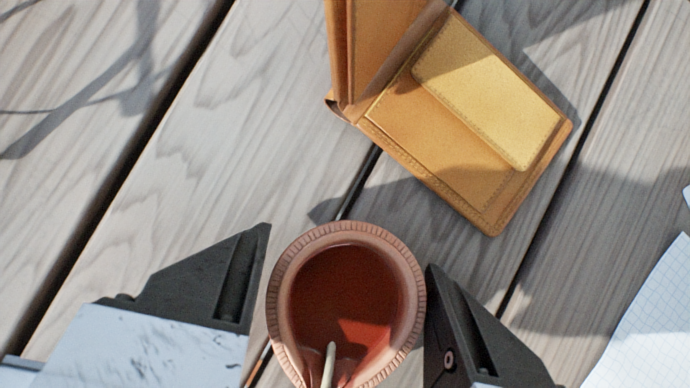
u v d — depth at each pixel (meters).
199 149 0.183
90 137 0.175
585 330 0.212
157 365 0.105
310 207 0.190
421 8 0.181
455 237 0.201
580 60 0.216
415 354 0.196
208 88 0.184
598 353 0.212
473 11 0.206
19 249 0.169
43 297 0.175
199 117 0.183
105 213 0.193
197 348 0.112
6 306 0.168
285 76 0.190
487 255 0.204
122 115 0.178
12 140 0.170
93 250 0.174
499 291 0.204
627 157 0.219
